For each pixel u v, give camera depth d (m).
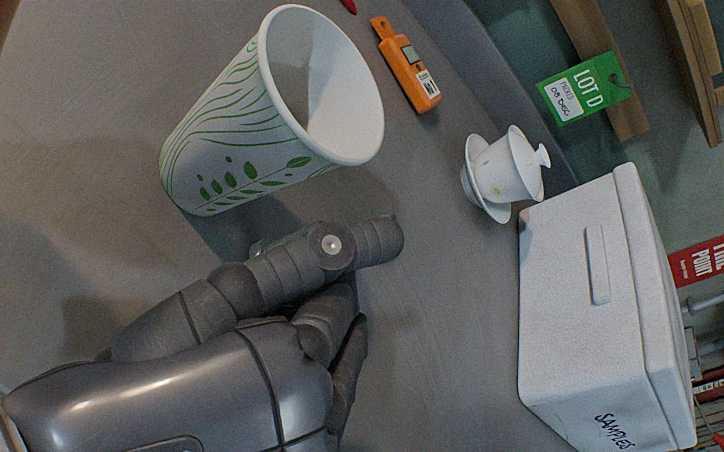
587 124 0.740
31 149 0.192
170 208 0.253
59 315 0.185
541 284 0.590
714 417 1.605
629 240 0.532
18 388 0.107
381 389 0.346
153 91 0.263
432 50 0.633
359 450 0.308
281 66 0.248
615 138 0.748
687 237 0.891
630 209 0.554
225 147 0.210
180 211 0.258
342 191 0.381
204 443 0.117
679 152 0.736
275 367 0.129
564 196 0.648
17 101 0.189
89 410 0.104
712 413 1.567
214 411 0.118
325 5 0.449
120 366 0.117
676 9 0.457
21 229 0.180
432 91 0.518
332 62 0.246
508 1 0.610
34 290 0.178
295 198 0.336
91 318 0.198
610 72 0.598
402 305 0.398
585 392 0.477
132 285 0.221
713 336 1.178
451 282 0.475
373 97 0.243
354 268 0.168
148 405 0.112
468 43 0.642
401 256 0.419
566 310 0.541
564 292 0.558
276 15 0.199
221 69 0.314
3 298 0.164
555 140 0.758
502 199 0.547
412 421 0.362
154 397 0.113
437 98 0.523
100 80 0.234
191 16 0.303
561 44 0.642
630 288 0.494
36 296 0.178
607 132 0.743
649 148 0.746
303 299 0.190
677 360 0.442
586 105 0.647
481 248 0.556
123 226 0.226
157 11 0.279
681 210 0.837
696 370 1.128
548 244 0.620
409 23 0.602
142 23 0.267
